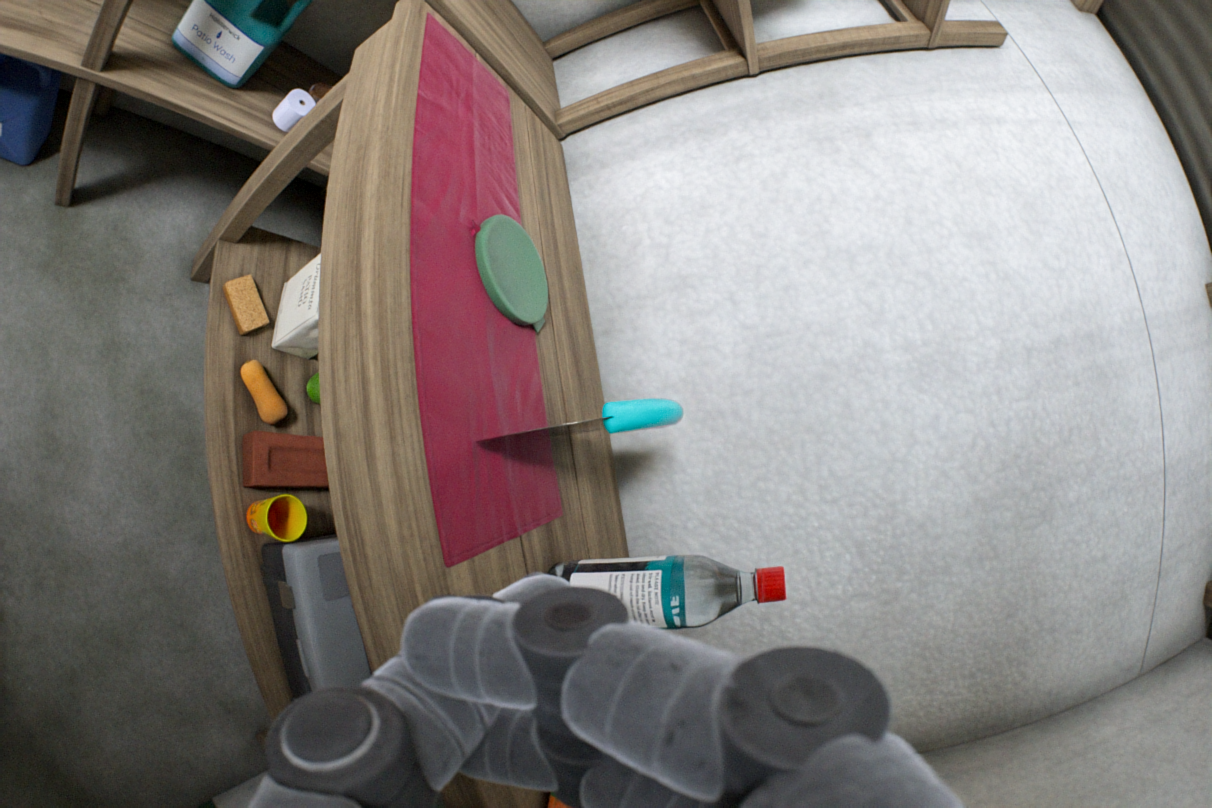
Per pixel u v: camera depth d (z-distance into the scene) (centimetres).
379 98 31.5
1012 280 44.0
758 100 59.6
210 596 59.0
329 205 33.9
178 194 59.3
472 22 43.7
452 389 34.7
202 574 58.8
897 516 51.4
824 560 55.4
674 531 64.5
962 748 40.5
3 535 19.3
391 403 28.1
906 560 50.4
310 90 56.7
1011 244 43.6
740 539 60.5
